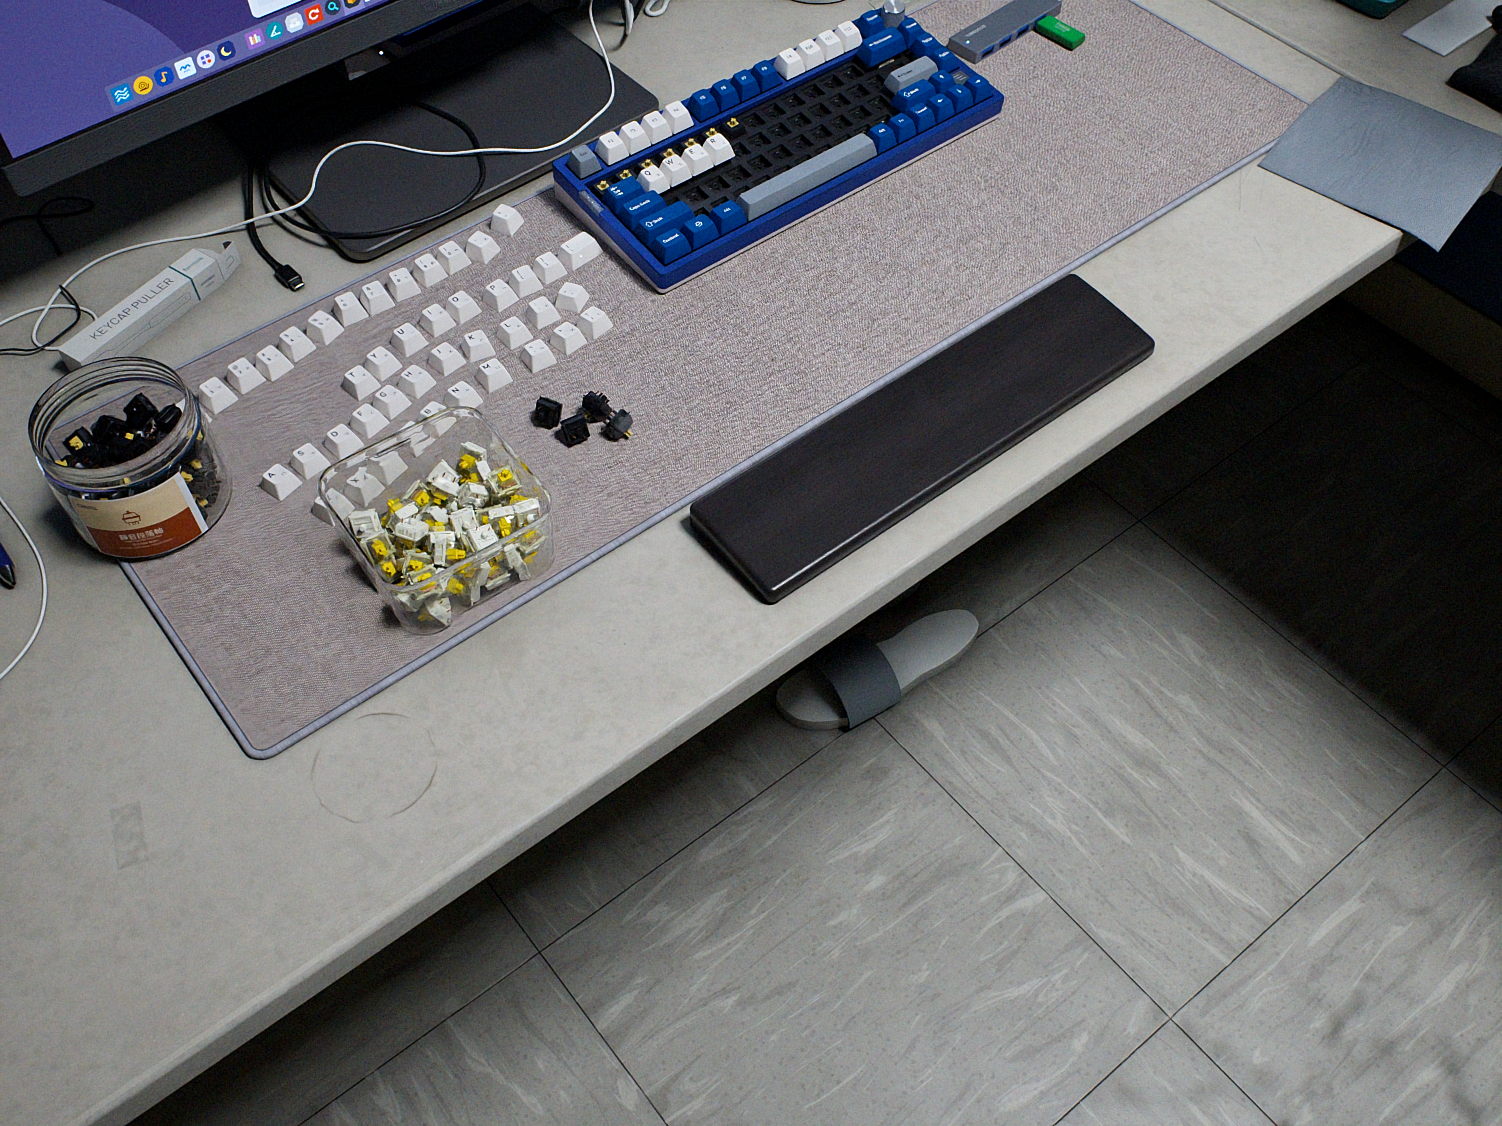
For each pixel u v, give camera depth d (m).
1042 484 0.893
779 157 1.052
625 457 0.894
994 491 0.879
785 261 1.003
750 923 1.493
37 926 0.714
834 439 0.881
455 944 1.481
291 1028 1.429
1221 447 1.885
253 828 0.746
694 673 0.801
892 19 1.113
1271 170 1.062
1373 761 1.603
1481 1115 1.371
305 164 1.057
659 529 0.863
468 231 1.024
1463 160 1.068
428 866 0.732
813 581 0.839
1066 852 1.539
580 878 1.524
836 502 0.855
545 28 1.161
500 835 0.742
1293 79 1.132
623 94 1.106
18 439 0.911
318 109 1.095
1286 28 1.175
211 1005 0.689
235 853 0.737
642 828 1.559
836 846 1.545
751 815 1.568
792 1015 1.434
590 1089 1.391
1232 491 1.840
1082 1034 1.420
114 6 0.847
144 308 0.953
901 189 1.049
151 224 1.036
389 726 0.782
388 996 1.448
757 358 0.946
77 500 0.805
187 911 0.718
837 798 1.579
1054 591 1.747
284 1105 1.384
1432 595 1.739
